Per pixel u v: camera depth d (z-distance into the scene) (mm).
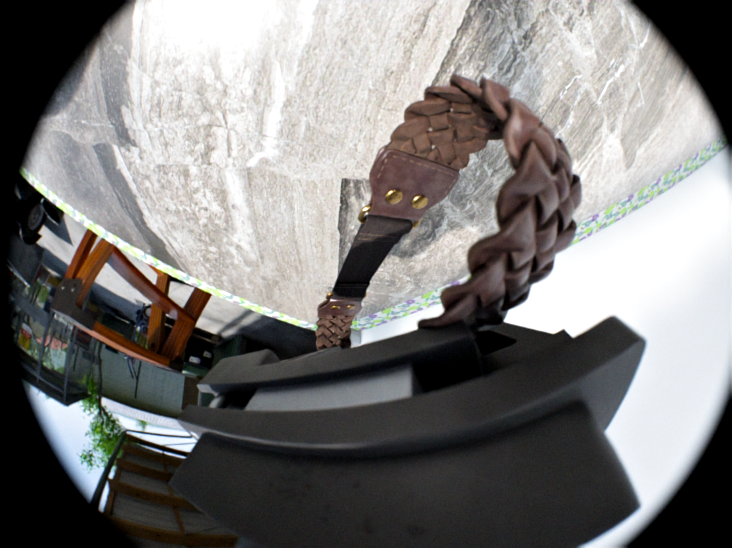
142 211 166
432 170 67
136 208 159
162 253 234
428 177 70
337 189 198
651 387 118
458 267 326
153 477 1096
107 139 77
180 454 2551
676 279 131
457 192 209
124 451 1166
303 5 61
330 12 69
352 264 112
